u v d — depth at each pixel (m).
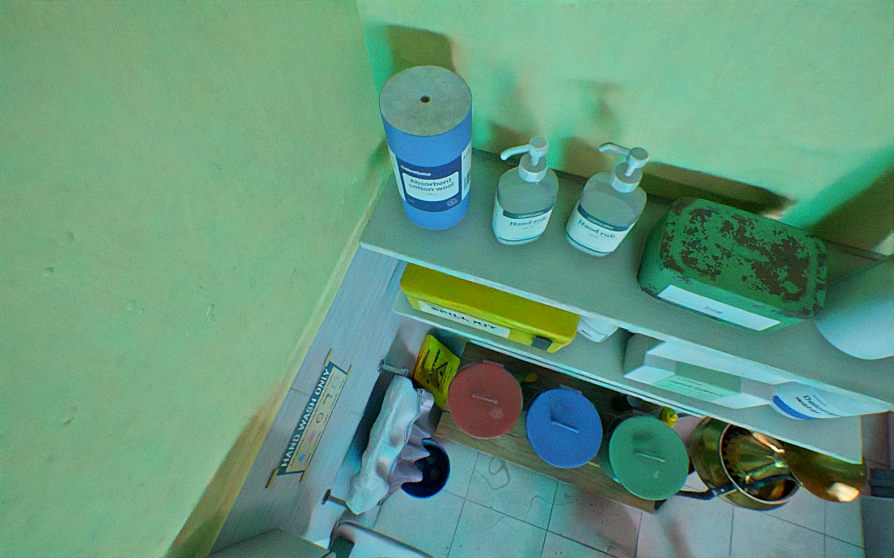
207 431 0.493
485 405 1.424
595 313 0.575
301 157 0.508
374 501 1.117
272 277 0.527
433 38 0.529
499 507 1.916
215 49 0.343
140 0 0.277
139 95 0.295
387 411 1.060
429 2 0.488
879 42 0.376
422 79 0.477
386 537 1.187
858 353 0.535
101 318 0.320
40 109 0.243
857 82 0.412
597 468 1.563
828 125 0.459
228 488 0.575
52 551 0.338
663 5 0.408
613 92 0.511
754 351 0.550
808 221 0.593
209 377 0.466
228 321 0.469
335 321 0.738
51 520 0.328
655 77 0.476
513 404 1.427
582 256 0.608
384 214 0.642
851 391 0.528
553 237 0.621
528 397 1.668
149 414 0.395
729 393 0.744
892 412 2.023
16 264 0.254
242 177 0.419
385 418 1.053
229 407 0.522
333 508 1.112
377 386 1.173
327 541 0.885
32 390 0.285
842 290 0.529
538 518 1.896
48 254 0.270
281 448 0.681
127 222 0.316
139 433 0.390
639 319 0.570
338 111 0.558
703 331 0.562
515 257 0.610
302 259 0.584
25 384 0.280
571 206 0.642
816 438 0.803
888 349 0.503
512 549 1.851
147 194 0.325
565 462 1.351
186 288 0.394
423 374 1.691
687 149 0.550
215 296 0.436
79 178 0.274
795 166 0.519
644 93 0.498
